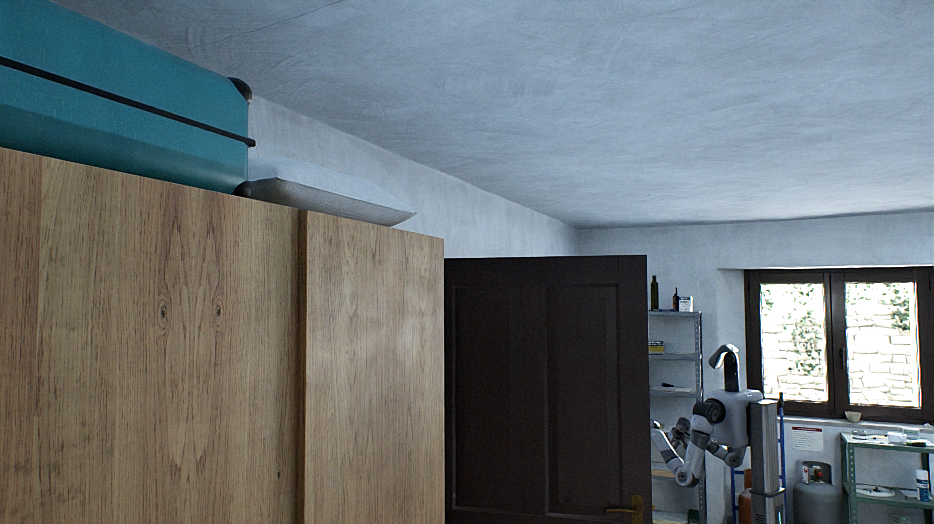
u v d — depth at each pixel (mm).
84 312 751
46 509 709
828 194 3691
